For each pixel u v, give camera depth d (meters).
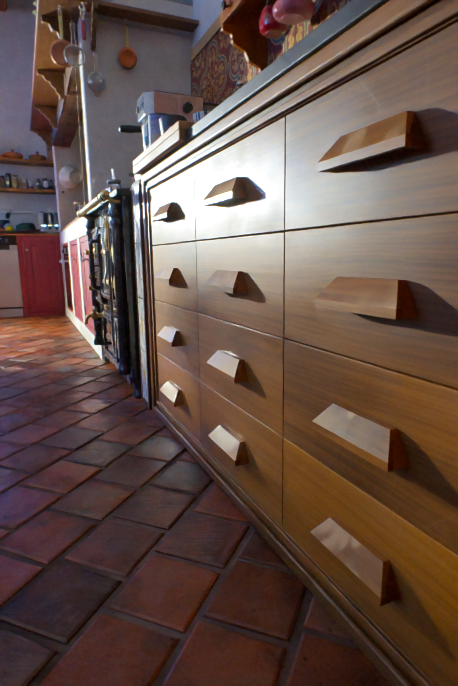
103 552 0.926
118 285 1.867
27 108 5.297
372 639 0.674
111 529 1.005
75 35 2.432
